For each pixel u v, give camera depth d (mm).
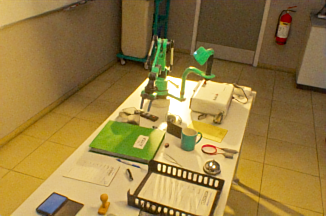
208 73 1906
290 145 3382
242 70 5050
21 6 2829
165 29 5137
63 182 1525
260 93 4395
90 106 3733
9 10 2711
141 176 1604
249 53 5194
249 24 5020
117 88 4178
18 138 3109
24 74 3072
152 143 1781
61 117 3485
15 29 2843
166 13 5032
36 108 3349
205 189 1545
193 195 1504
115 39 4722
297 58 5018
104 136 1803
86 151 1737
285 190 2787
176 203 1453
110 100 3893
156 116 2069
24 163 2812
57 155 2940
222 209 1461
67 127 3333
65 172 1581
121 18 4761
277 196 2716
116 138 1795
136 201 1444
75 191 1482
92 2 3754
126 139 1794
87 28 3945
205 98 2147
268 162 3104
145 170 1644
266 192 2747
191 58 5320
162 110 2176
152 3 4437
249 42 5127
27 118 3249
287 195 2736
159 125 2015
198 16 5186
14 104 3031
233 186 2777
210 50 1849
